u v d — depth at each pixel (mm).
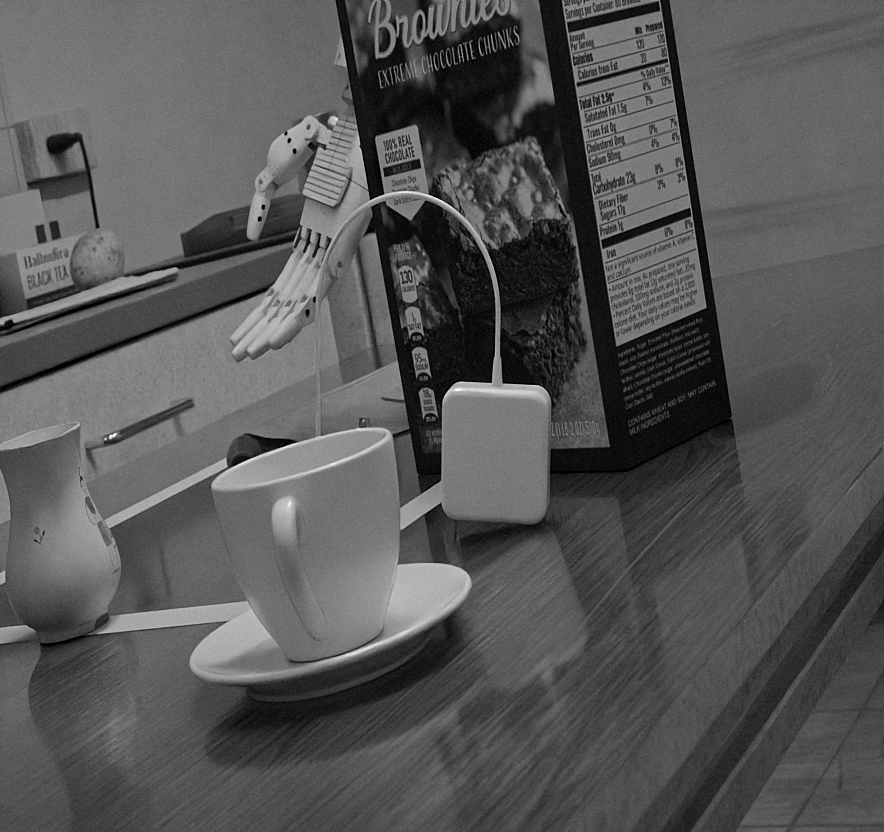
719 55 3229
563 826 503
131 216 2480
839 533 763
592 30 924
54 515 885
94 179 2417
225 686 738
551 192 934
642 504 853
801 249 3217
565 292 942
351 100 1205
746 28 3192
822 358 1099
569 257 933
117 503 1286
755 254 3266
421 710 638
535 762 558
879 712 2752
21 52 2310
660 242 956
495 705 622
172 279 1897
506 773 555
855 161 3134
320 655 705
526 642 685
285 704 690
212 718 698
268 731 662
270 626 707
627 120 941
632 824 540
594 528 832
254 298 1912
